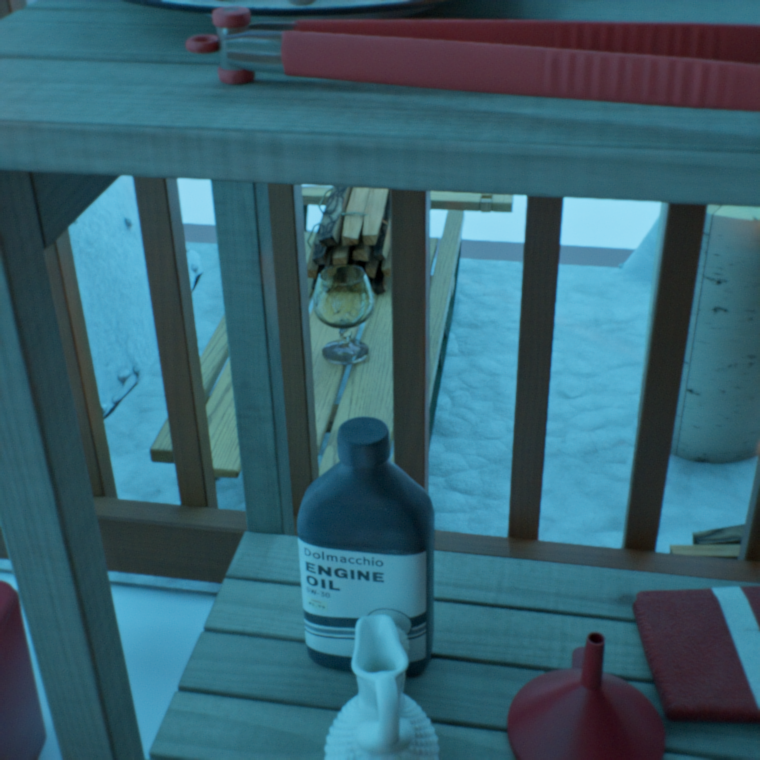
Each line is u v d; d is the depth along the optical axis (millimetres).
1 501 570
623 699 819
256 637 943
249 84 469
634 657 908
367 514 812
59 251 1102
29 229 510
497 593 977
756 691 857
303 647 925
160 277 1092
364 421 811
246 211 883
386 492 806
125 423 1684
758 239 1379
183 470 1220
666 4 577
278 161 422
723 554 1376
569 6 577
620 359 1820
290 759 827
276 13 489
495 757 825
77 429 579
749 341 1459
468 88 435
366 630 779
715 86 404
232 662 912
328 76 452
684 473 1549
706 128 410
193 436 1192
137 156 431
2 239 487
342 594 851
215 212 889
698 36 449
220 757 830
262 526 1060
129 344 1785
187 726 856
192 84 470
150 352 1851
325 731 849
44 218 524
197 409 1180
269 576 1001
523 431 1113
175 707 872
